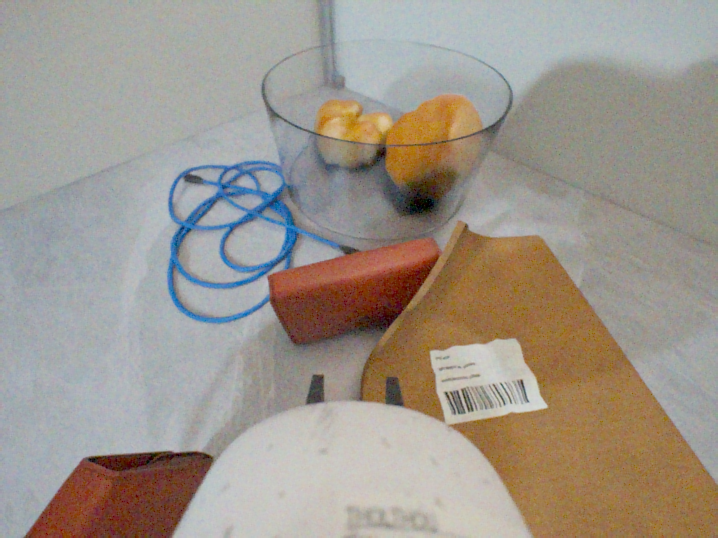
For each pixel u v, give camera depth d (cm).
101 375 19.4
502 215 29.2
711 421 17.7
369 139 29.4
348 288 14.4
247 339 21.0
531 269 24.4
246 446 5.5
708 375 19.4
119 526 9.7
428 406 17.8
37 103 26.9
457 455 5.3
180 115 36.3
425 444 5.2
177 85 34.2
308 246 26.6
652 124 24.8
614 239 27.2
